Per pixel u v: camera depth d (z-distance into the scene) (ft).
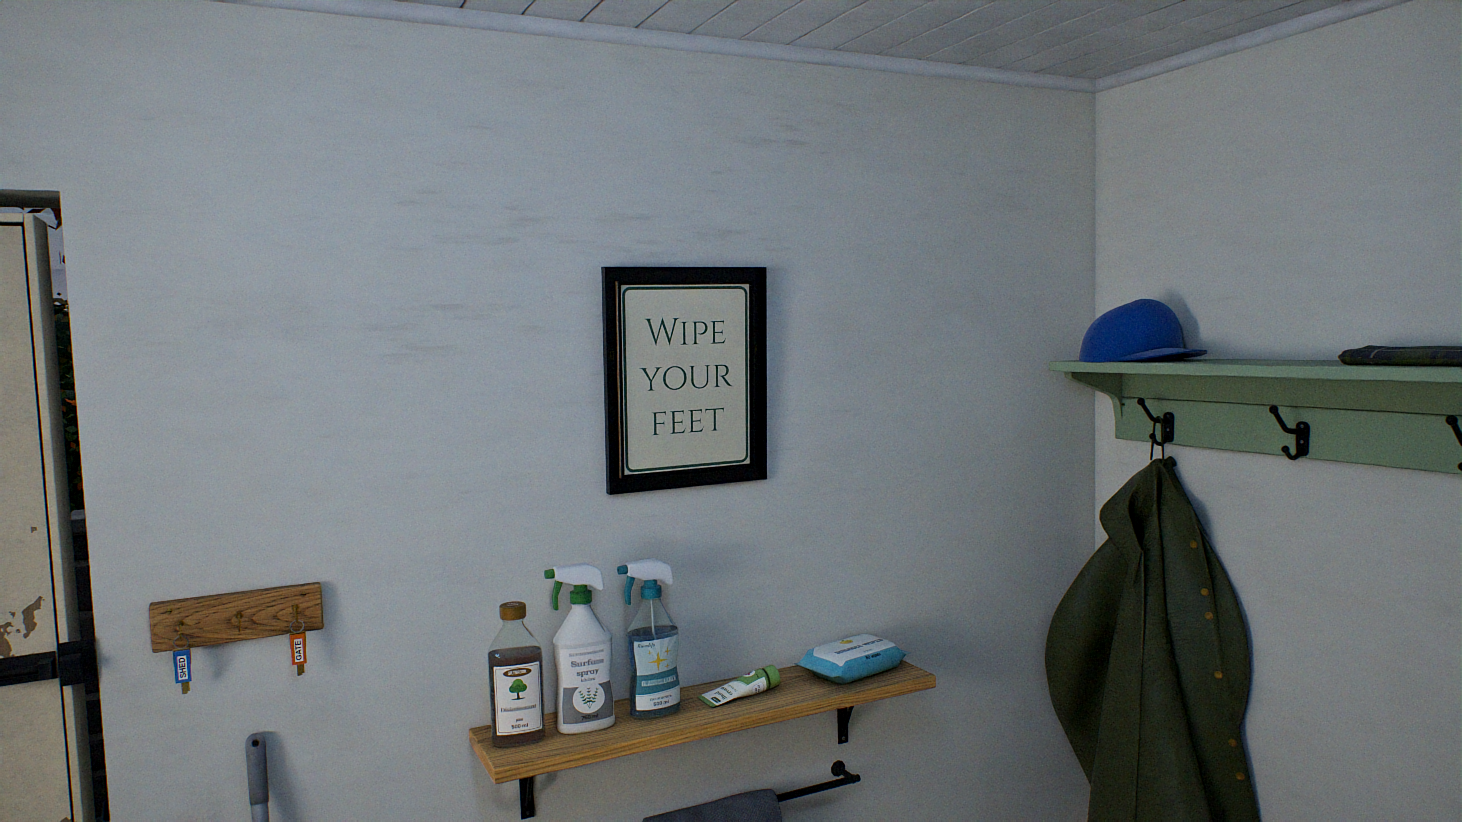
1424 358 4.737
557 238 5.447
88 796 4.812
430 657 5.286
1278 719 6.091
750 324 5.904
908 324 6.484
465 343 5.267
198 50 4.657
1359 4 5.342
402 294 5.115
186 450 4.734
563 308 5.485
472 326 5.278
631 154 5.601
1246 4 5.386
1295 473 5.897
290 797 5.027
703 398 5.832
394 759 5.237
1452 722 5.206
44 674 4.461
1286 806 6.079
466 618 5.356
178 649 4.667
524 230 5.367
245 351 4.818
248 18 4.739
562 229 5.456
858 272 6.295
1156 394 6.674
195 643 4.744
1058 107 6.920
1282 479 5.972
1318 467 5.769
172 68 4.616
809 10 5.278
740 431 5.961
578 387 5.549
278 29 4.797
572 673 5.244
